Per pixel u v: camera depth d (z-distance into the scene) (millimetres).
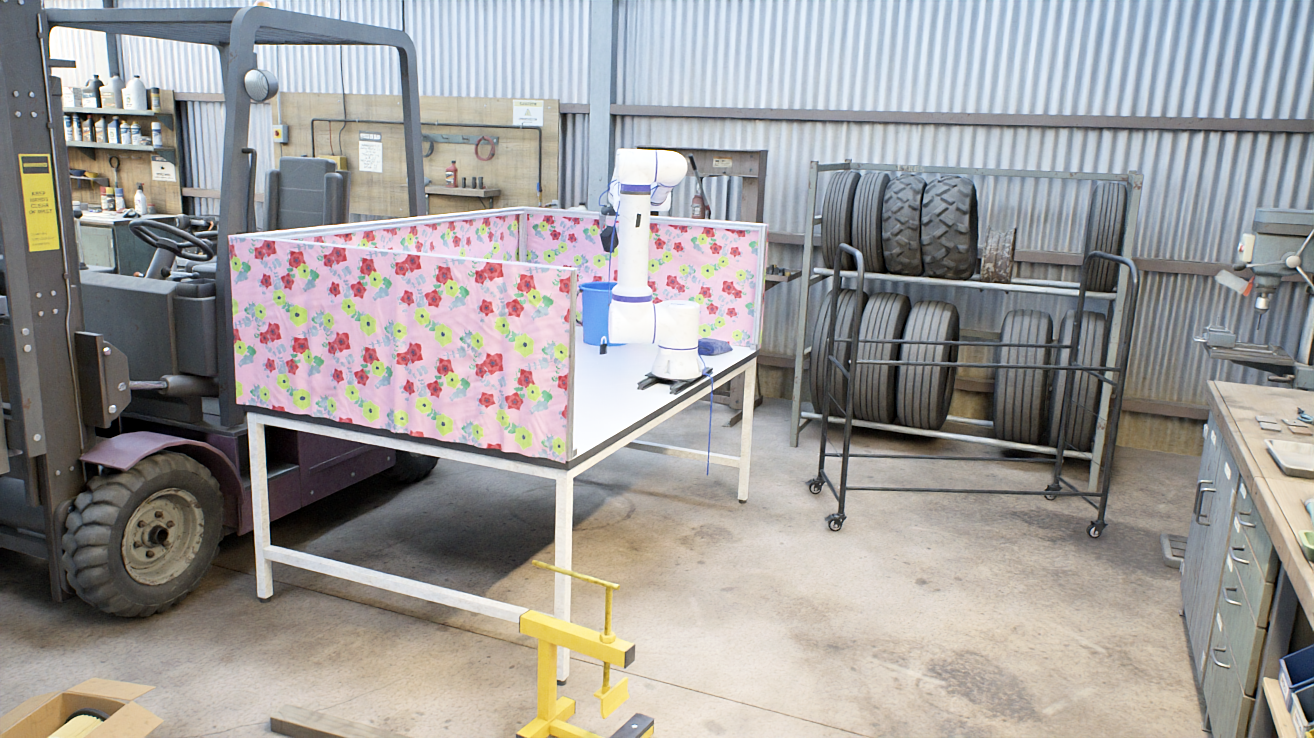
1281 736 2223
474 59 7242
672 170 3769
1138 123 5564
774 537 4467
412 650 3403
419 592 3381
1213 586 3134
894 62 6116
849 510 4825
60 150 3303
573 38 6922
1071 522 4779
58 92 3269
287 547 4185
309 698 3103
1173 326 5786
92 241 8066
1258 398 3456
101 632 3457
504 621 3623
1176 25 5491
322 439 4226
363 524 4449
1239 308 5644
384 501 4727
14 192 2934
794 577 4069
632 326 3879
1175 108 5566
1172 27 5497
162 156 8298
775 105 6442
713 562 4183
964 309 6231
